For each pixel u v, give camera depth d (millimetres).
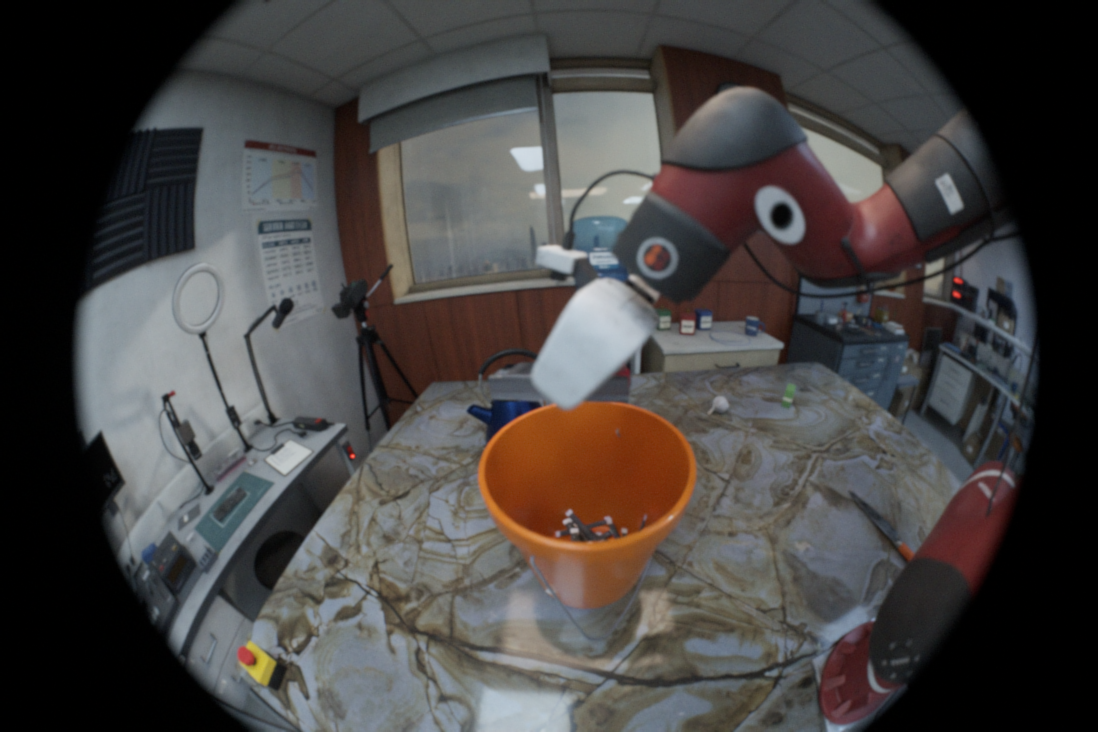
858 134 1067
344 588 349
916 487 304
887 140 867
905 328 1459
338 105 1106
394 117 1178
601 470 481
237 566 520
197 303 560
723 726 113
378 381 1348
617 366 171
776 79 922
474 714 180
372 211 1443
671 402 921
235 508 449
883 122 684
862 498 384
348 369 1660
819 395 813
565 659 276
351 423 1642
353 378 1707
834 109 964
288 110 755
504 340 1738
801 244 160
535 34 921
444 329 1727
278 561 561
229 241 689
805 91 944
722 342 1273
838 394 791
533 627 331
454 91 1129
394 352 1807
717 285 1535
